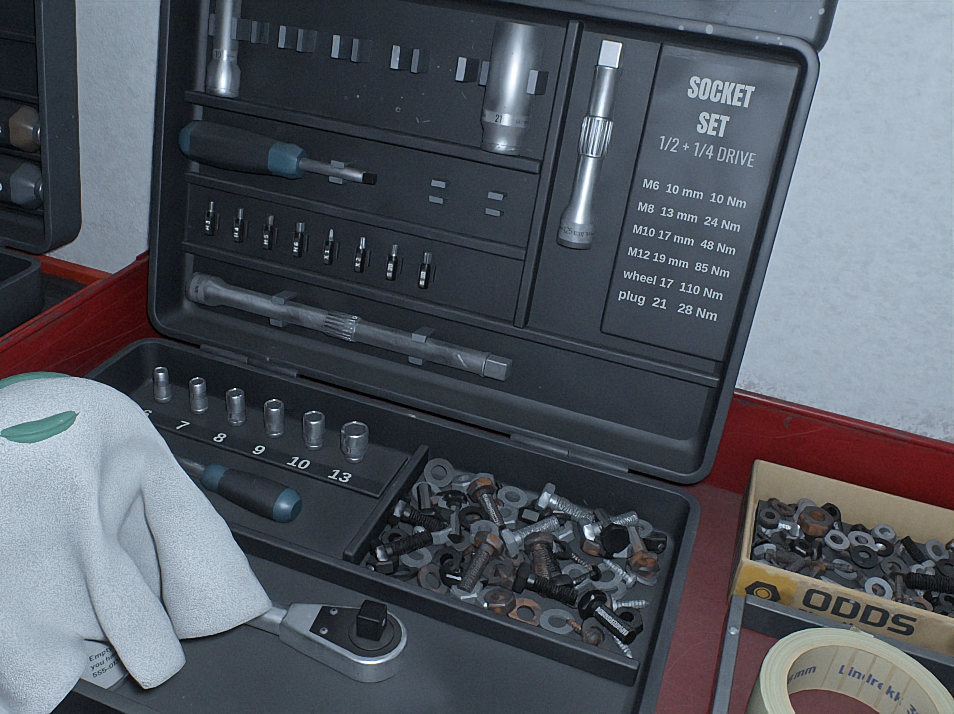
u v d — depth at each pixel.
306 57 0.611
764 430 0.605
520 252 0.590
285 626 0.472
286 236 0.650
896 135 0.531
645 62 0.543
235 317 0.686
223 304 0.667
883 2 0.501
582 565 0.546
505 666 0.485
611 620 0.495
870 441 0.582
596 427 0.612
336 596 0.517
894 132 0.530
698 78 0.530
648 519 0.582
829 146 0.547
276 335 0.676
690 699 0.483
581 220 0.559
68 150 0.692
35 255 0.776
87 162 0.757
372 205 0.625
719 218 0.548
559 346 0.598
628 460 0.579
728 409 0.550
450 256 0.613
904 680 0.467
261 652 0.479
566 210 0.564
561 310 0.602
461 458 0.612
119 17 0.679
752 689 0.477
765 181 0.534
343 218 0.624
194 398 0.637
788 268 0.591
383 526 0.562
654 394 0.597
